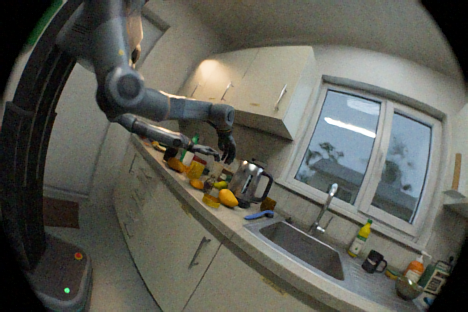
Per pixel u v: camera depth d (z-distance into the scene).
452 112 0.327
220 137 0.583
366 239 0.545
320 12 0.777
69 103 0.811
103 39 0.152
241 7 1.064
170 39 1.194
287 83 0.802
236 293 0.386
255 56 1.015
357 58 0.843
